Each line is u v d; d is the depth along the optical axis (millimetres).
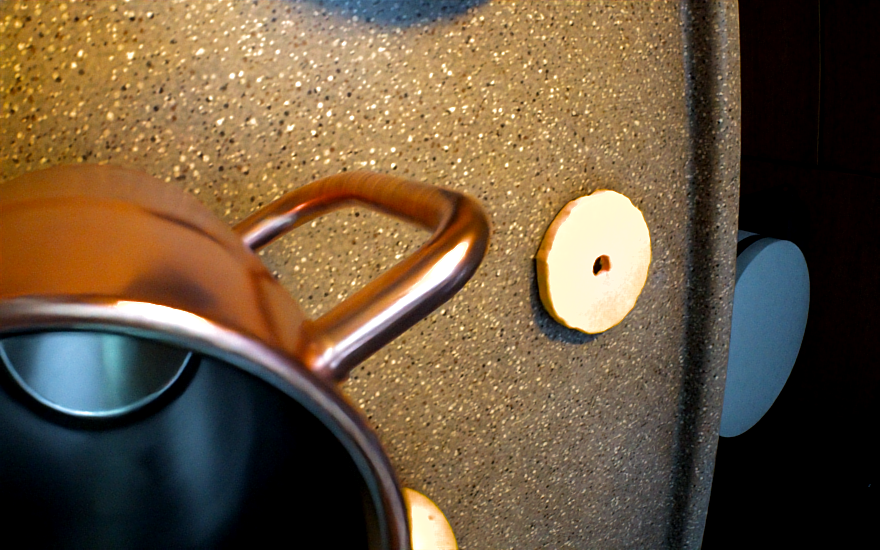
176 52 170
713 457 368
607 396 321
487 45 230
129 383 177
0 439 130
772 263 837
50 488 131
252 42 183
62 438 155
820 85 929
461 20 221
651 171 299
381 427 244
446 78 224
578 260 269
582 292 275
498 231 254
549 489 314
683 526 386
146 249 72
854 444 1281
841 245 969
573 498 328
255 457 128
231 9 176
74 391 167
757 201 933
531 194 259
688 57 295
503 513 298
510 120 244
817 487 1399
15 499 117
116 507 135
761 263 823
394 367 241
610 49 265
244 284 82
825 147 952
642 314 321
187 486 141
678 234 323
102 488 141
